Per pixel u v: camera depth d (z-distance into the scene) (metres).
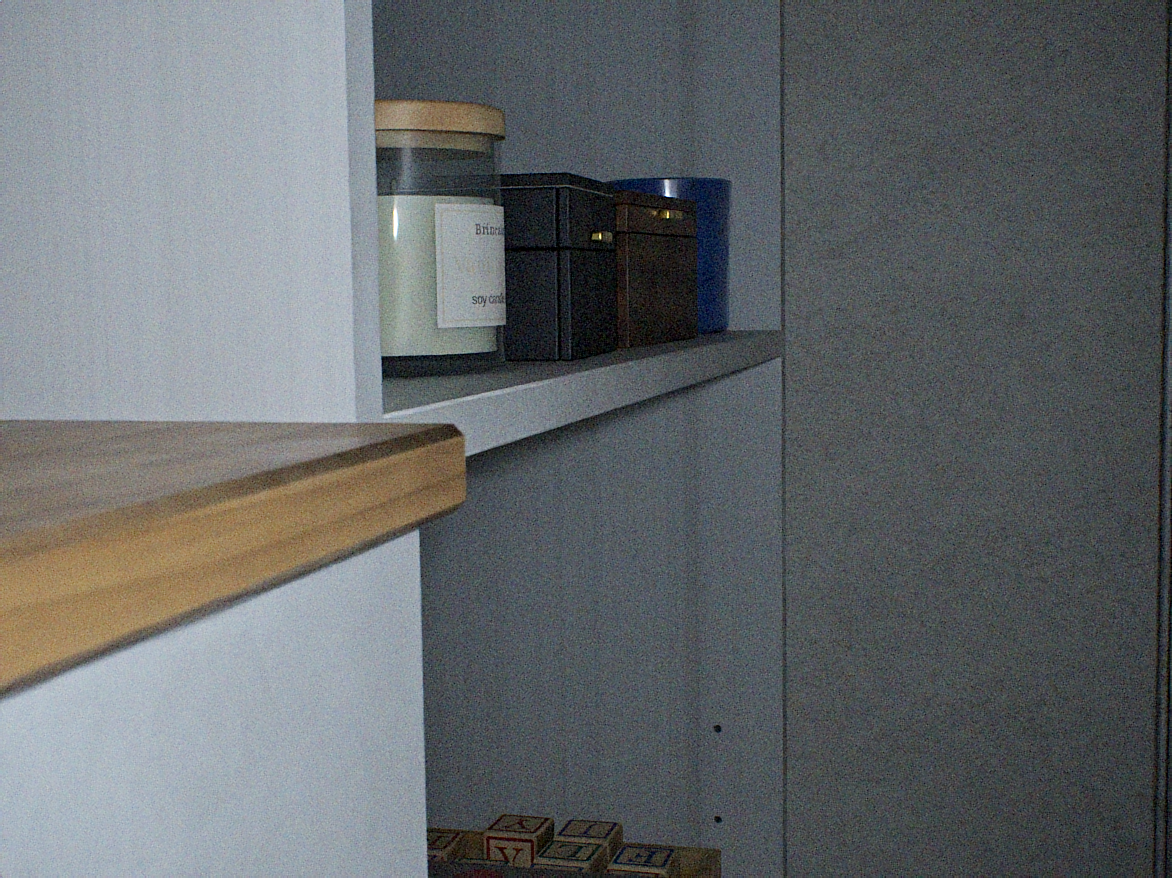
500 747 1.194
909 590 1.127
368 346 0.429
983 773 1.125
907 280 1.108
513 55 1.143
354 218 0.420
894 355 1.115
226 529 0.291
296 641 0.347
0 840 0.248
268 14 0.417
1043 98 1.075
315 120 0.417
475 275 0.622
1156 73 1.055
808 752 1.156
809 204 1.120
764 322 1.115
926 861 1.141
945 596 1.121
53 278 0.440
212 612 0.312
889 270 1.110
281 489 0.312
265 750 0.334
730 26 1.103
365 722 0.383
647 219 0.873
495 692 1.191
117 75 0.430
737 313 1.120
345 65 0.413
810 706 1.152
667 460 1.142
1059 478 1.094
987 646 1.117
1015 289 1.090
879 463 1.124
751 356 0.999
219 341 0.429
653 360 0.746
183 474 0.308
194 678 0.305
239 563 0.296
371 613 0.386
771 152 1.104
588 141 1.135
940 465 1.114
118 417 0.439
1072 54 1.068
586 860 1.072
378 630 0.390
